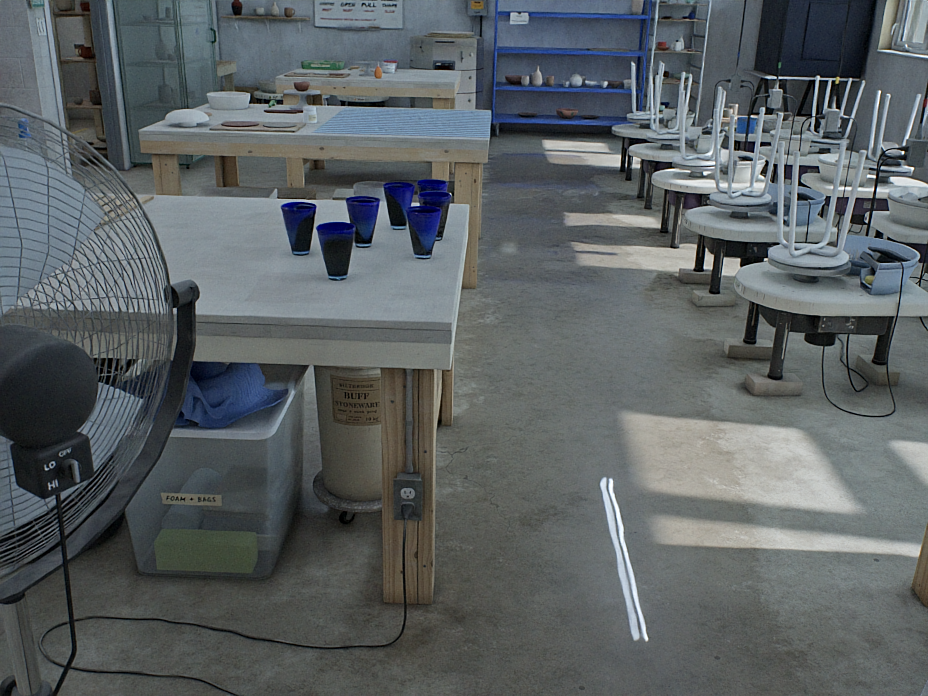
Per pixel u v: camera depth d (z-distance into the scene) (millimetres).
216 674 2111
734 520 2782
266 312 2066
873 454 3208
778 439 3301
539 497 2884
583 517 2779
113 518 1631
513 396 3601
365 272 2375
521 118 10022
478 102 9609
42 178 1401
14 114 6339
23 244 1401
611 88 9864
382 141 4583
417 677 2116
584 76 10137
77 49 7918
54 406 1239
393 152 4602
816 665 2184
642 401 3584
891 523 2786
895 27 8921
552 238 5938
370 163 8349
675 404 3564
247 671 2122
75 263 2393
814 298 3497
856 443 3285
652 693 2085
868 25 9135
